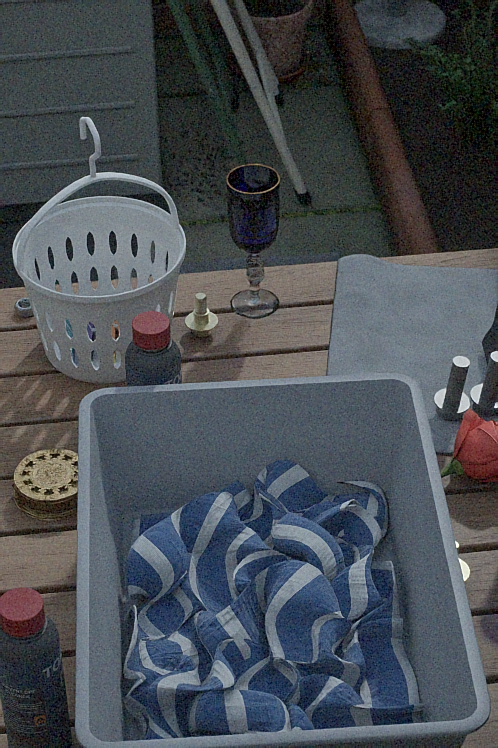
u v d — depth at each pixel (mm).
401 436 1530
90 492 1418
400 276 1848
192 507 1506
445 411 1655
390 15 3562
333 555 1470
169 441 1539
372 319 1792
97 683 1294
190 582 1469
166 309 1697
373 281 1830
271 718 1334
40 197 3145
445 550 1359
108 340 1676
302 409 1531
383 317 1795
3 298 1833
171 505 1575
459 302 1813
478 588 1503
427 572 1407
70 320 1660
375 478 1574
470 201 3078
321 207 3223
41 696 1294
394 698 1399
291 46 3513
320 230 3167
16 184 3121
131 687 1418
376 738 1221
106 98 3030
